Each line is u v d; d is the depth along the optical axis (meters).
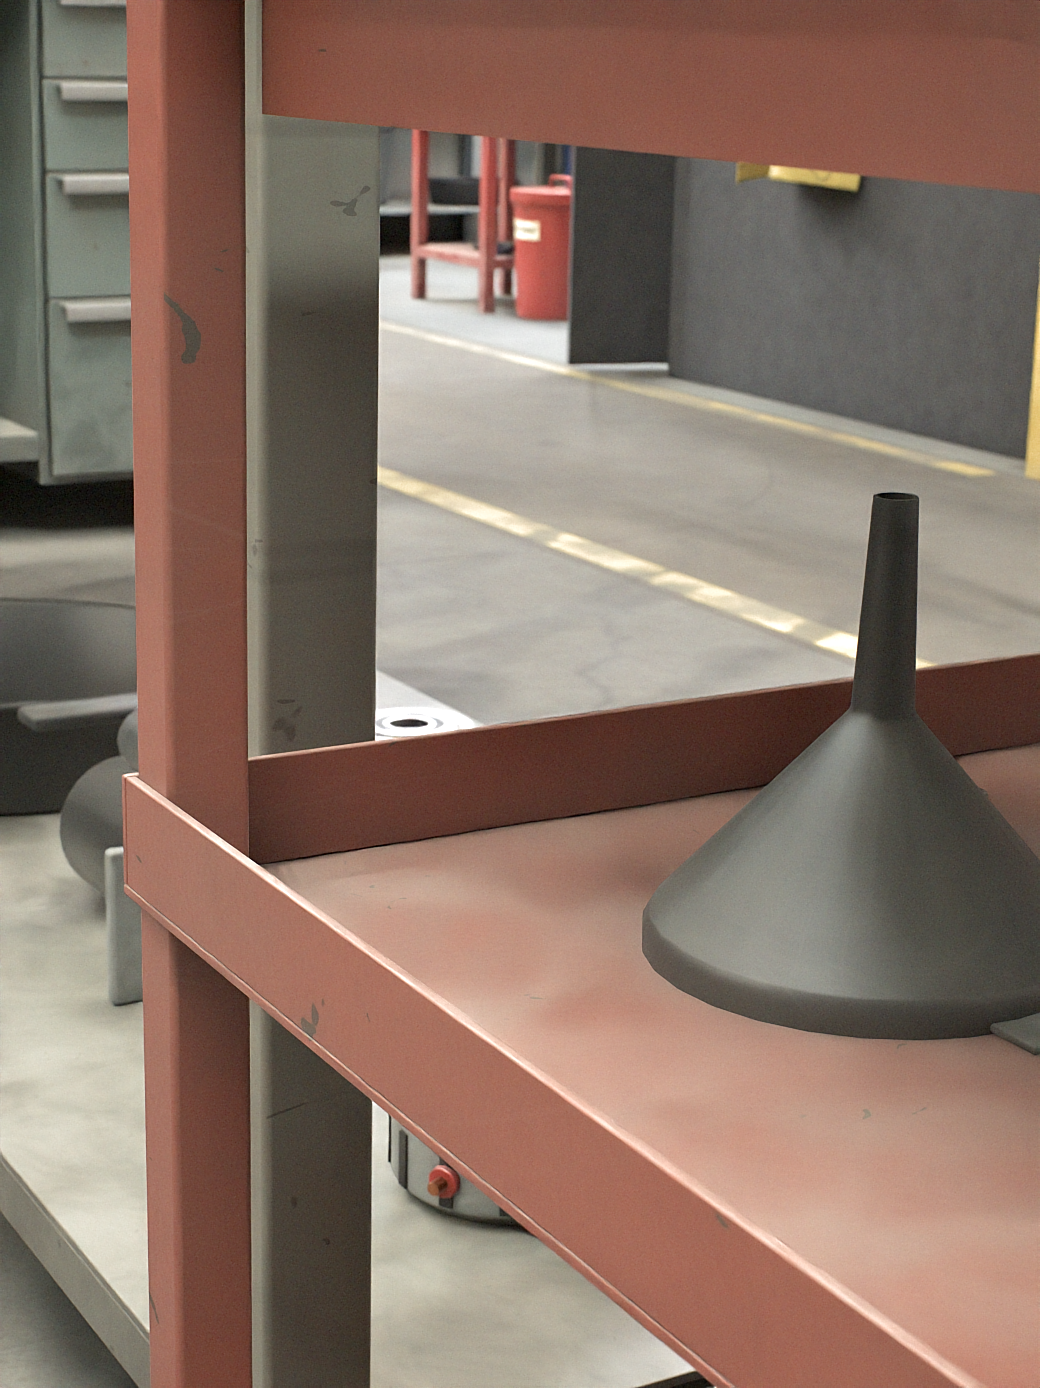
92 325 3.841
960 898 0.763
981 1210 0.638
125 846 0.858
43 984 1.669
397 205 9.006
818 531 4.179
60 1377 1.524
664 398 5.637
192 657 0.820
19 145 3.800
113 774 1.773
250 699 0.952
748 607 3.612
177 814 0.812
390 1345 1.224
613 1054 0.730
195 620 0.817
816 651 3.366
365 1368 1.042
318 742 0.959
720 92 0.564
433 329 6.810
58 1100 1.491
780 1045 0.740
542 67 0.630
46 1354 1.550
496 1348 1.224
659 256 6.042
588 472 4.678
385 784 0.904
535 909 0.849
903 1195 0.646
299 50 0.752
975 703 1.040
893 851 0.766
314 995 0.730
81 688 2.331
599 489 4.509
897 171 0.512
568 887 0.871
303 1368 1.026
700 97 0.571
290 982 0.745
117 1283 1.277
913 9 0.502
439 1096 0.665
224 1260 0.882
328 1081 0.999
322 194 0.906
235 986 0.858
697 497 4.456
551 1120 0.612
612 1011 0.762
